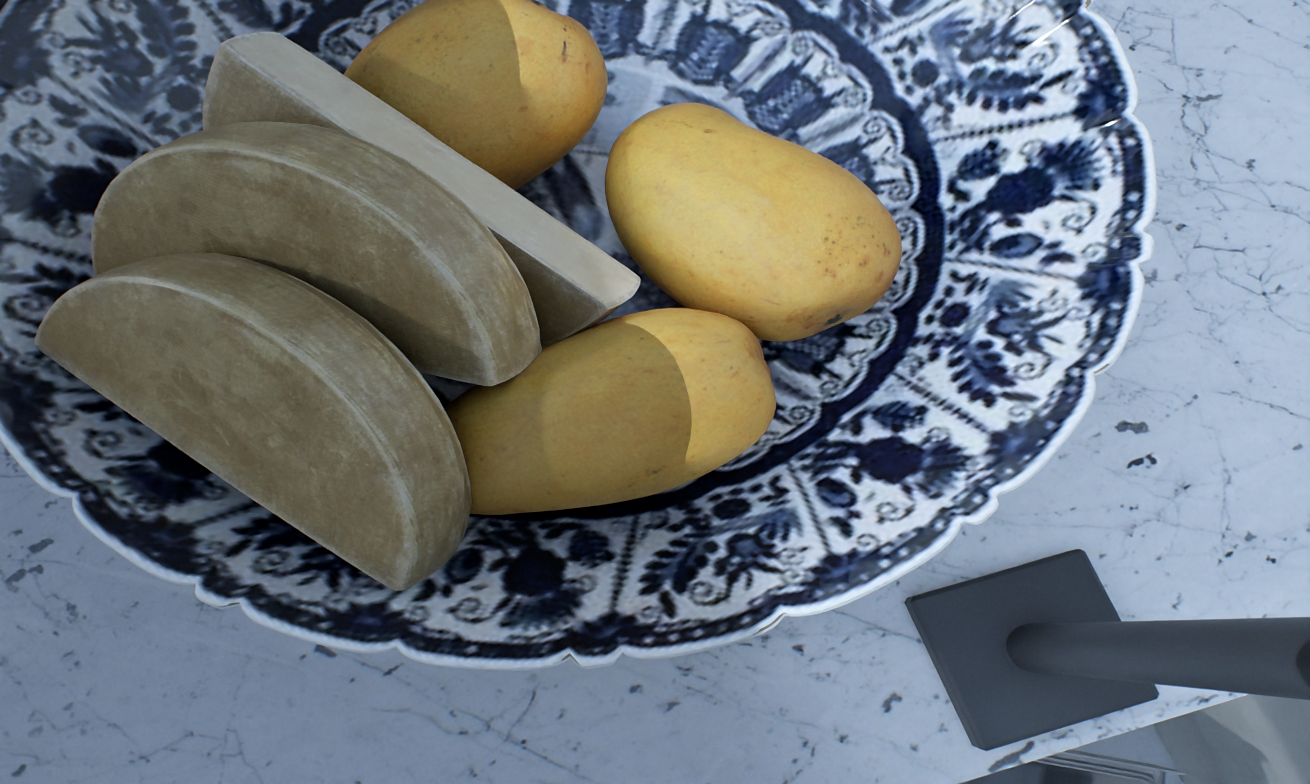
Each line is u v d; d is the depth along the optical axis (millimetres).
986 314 364
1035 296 356
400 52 350
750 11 415
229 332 291
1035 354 345
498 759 367
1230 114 435
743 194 342
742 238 338
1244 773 1070
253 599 309
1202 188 427
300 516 319
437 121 351
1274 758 996
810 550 329
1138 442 399
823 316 352
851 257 339
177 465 339
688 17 420
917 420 354
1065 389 331
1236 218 424
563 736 370
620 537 350
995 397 344
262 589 313
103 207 329
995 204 377
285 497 317
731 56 419
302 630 305
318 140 300
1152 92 438
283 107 323
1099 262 346
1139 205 344
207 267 300
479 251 303
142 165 313
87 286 309
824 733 371
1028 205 369
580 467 311
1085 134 360
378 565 315
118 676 373
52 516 387
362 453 294
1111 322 335
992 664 366
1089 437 400
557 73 355
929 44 392
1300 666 199
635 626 314
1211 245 420
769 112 416
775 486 356
